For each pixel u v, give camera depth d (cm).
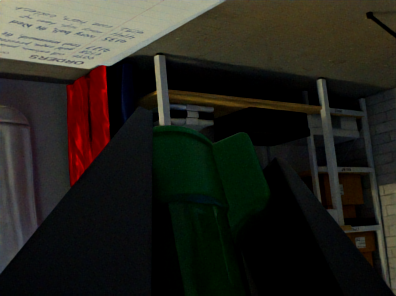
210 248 5.9
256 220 6.5
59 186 337.2
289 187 6.6
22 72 323.3
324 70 372.6
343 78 393.7
